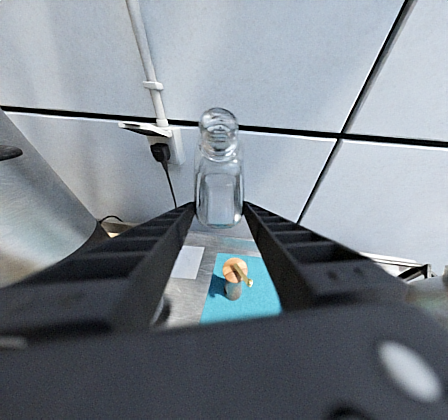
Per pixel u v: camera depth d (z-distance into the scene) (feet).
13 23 0.905
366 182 1.292
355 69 0.851
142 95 1.071
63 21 0.872
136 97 1.084
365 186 1.318
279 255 0.219
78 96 1.129
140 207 1.896
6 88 1.156
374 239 1.744
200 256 1.696
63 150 1.470
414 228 1.561
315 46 0.813
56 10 0.846
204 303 1.310
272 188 1.455
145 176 1.555
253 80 0.939
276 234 0.264
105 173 1.597
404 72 0.835
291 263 0.183
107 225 1.809
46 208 0.863
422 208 1.392
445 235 1.570
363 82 0.883
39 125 1.326
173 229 0.280
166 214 0.362
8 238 0.748
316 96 0.952
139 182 1.620
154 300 0.195
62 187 0.988
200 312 1.253
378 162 1.170
